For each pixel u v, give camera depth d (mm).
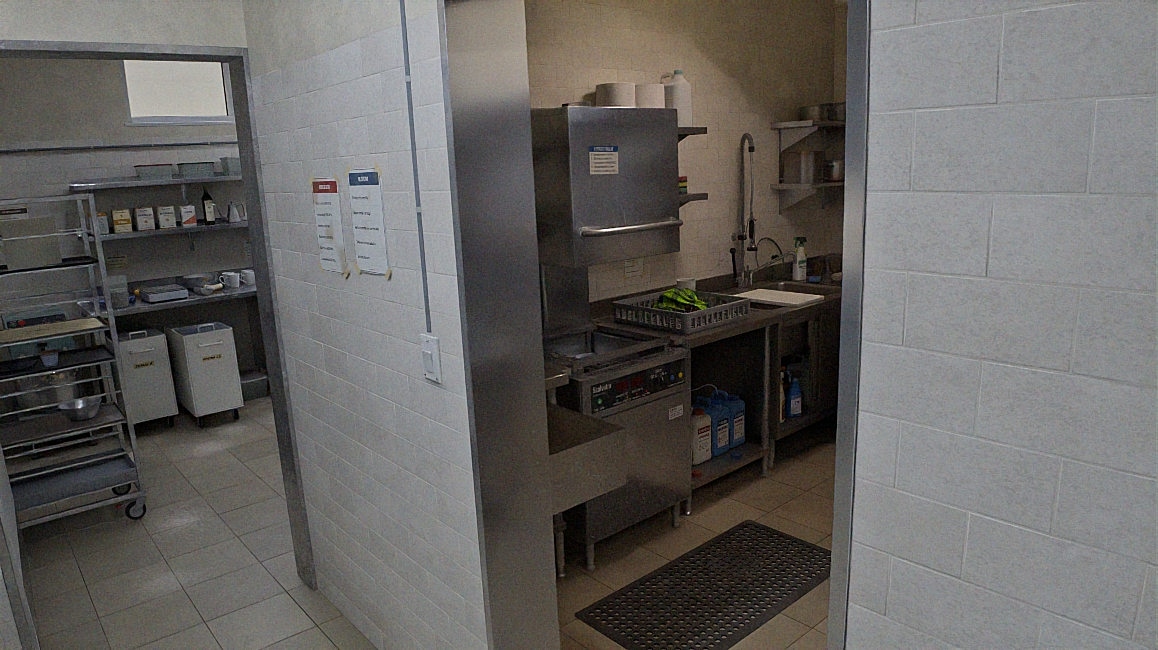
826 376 4252
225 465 4486
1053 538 881
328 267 2390
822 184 4643
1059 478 866
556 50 3529
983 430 926
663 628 2731
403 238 1983
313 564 3069
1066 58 785
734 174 4524
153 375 5022
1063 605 884
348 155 2149
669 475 3351
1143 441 792
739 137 4508
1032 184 834
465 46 1700
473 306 1813
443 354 1928
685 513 3613
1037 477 885
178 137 5626
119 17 2356
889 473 1035
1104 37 754
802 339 4171
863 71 958
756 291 4356
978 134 869
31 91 4964
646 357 3226
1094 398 823
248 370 6055
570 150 2768
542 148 2884
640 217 3053
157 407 5065
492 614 1984
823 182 4808
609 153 2895
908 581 1040
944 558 993
